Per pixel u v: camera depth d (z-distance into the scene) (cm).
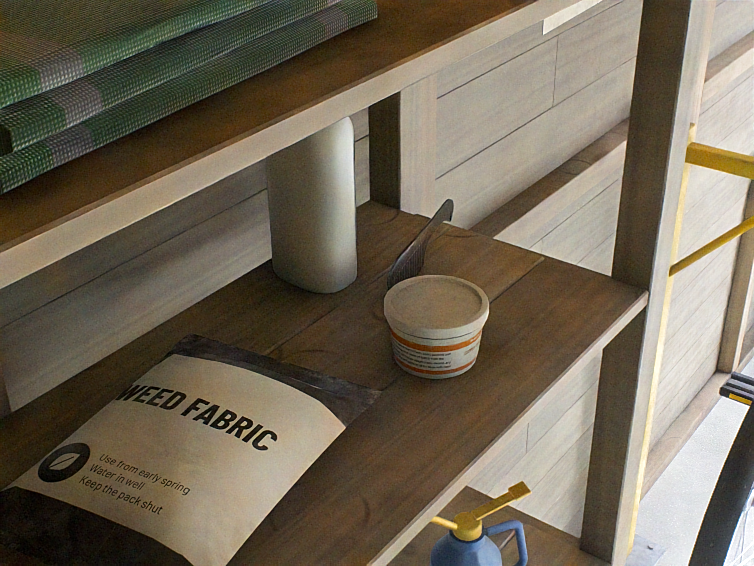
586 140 184.6
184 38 53.1
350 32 65.0
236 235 116.6
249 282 110.2
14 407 98.4
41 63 45.4
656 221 104.3
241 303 106.6
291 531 79.0
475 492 141.0
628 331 111.8
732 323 297.4
